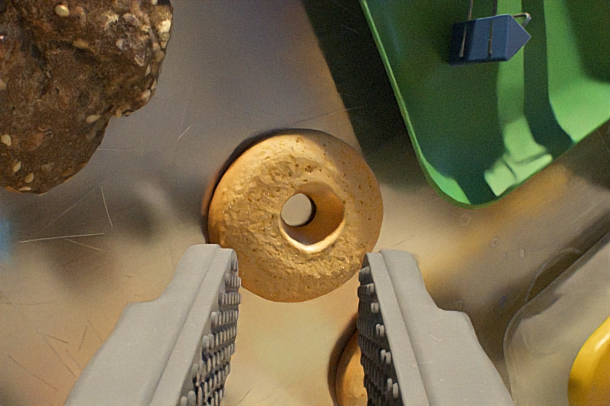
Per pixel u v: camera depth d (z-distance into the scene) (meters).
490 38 0.172
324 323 0.194
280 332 0.187
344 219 0.176
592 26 0.231
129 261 0.162
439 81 0.195
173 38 0.157
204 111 0.165
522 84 0.214
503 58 0.167
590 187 0.249
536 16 0.213
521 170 0.202
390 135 0.193
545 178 0.232
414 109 0.189
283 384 0.191
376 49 0.186
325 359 0.196
